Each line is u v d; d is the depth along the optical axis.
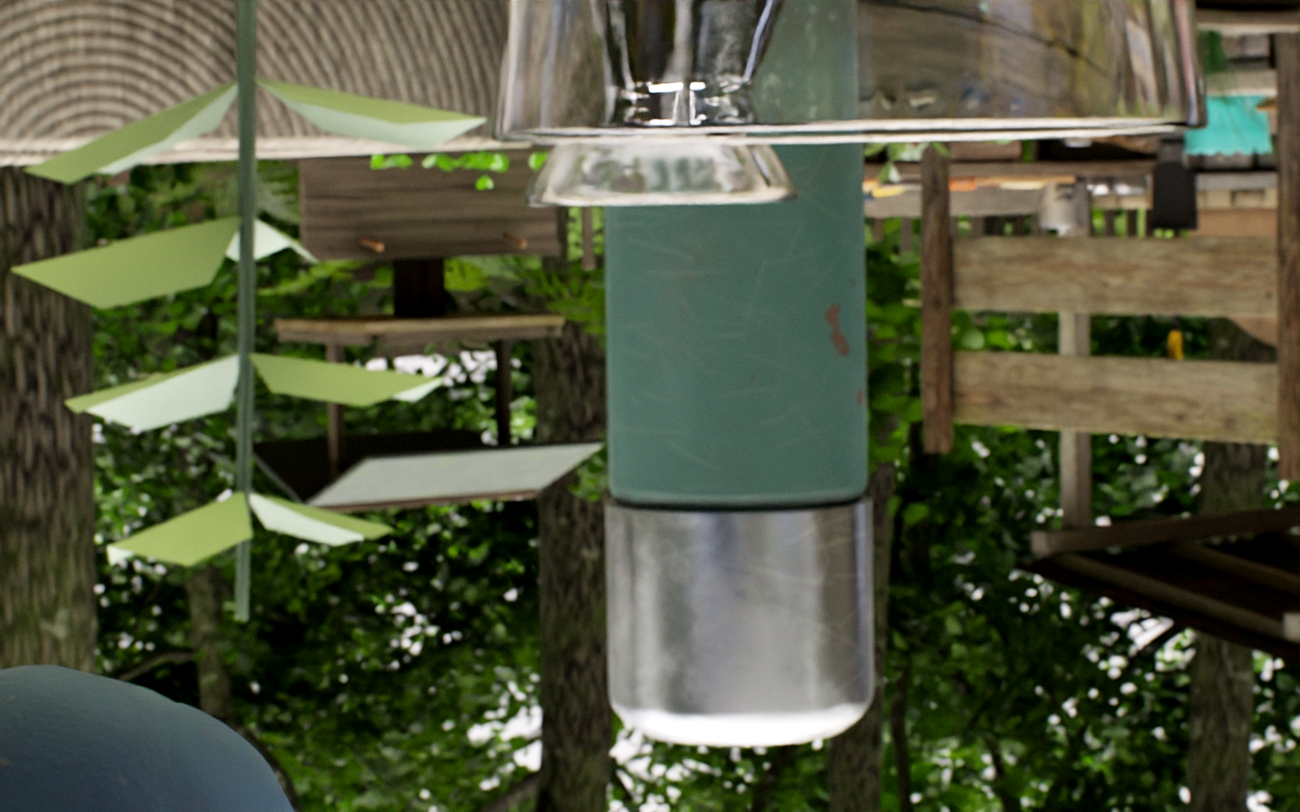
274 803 0.133
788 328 0.930
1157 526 10.539
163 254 0.654
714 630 0.933
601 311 14.298
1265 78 7.056
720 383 0.929
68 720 0.130
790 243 0.929
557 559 17.343
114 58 0.921
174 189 14.971
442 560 31.926
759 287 0.927
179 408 0.693
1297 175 6.918
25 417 11.912
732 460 0.930
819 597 0.938
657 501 0.940
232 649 26.821
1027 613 33.158
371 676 30.307
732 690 0.933
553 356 17.263
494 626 32.214
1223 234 10.112
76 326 12.053
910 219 10.614
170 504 32.021
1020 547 35.322
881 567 24.962
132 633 29.358
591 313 14.854
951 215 10.722
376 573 30.332
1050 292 7.612
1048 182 9.688
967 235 14.317
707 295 0.928
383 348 40.522
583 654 17.326
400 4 0.970
